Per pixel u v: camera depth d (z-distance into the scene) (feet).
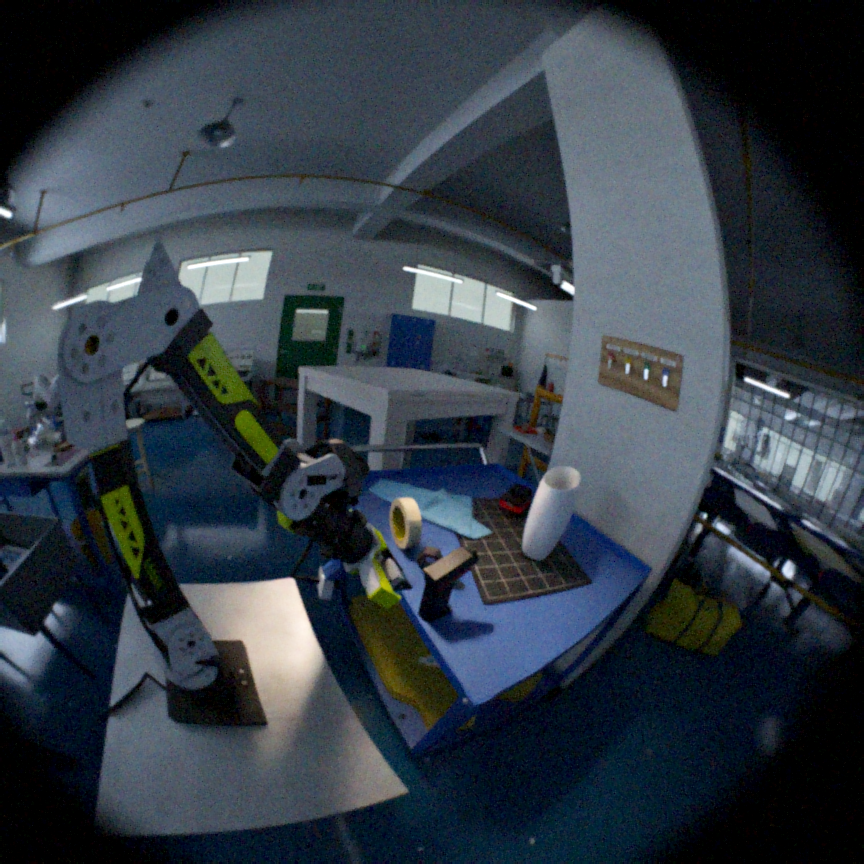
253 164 5.874
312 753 0.526
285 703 0.739
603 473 2.533
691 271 1.068
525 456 9.306
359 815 0.880
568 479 2.311
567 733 1.836
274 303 15.072
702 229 0.725
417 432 14.823
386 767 0.520
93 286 7.004
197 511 5.892
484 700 0.901
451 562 1.454
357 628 3.378
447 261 18.145
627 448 2.242
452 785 1.360
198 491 6.742
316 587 4.713
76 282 5.650
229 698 0.612
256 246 12.838
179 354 0.437
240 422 0.647
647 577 1.846
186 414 13.693
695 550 5.028
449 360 21.140
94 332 0.220
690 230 0.851
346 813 0.881
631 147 0.808
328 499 1.106
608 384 2.370
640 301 1.785
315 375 5.627
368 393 4.275
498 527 2.568
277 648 1.025
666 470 1.795
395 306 18.197
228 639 0.963
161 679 0.533
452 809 1.000
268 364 16.397
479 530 2.486
